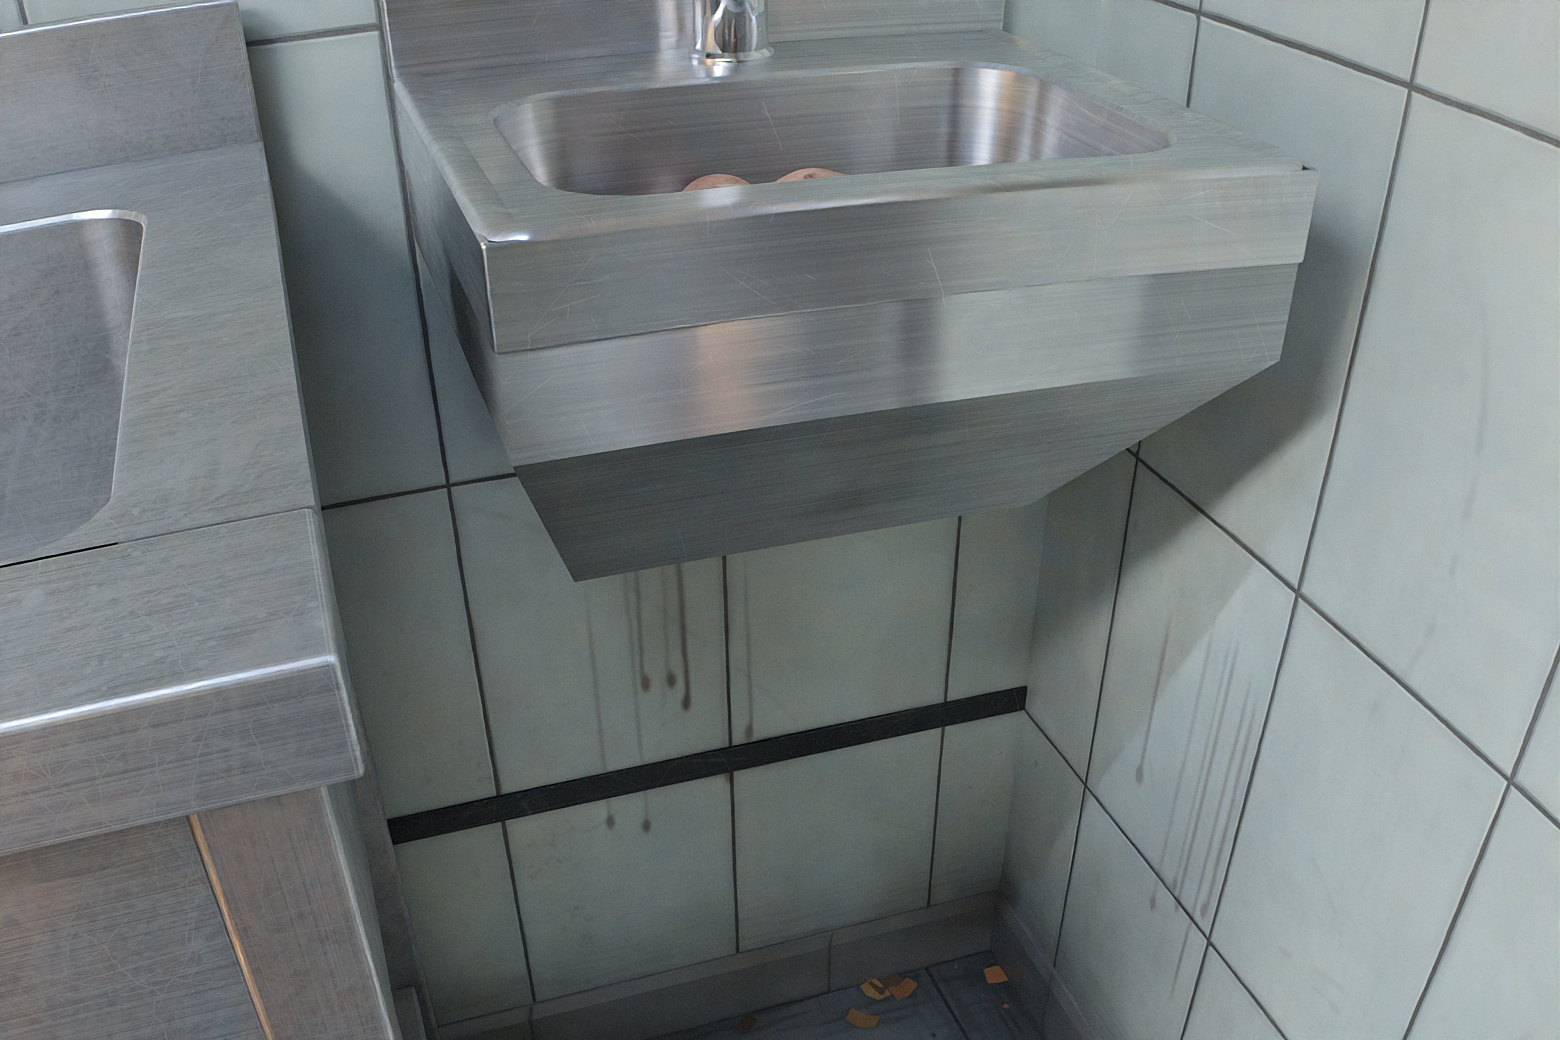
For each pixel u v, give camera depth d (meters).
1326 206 0.751
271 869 0.404
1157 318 0.664
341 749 0.373
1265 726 0.931
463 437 0.956
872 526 0.869
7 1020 0.408
